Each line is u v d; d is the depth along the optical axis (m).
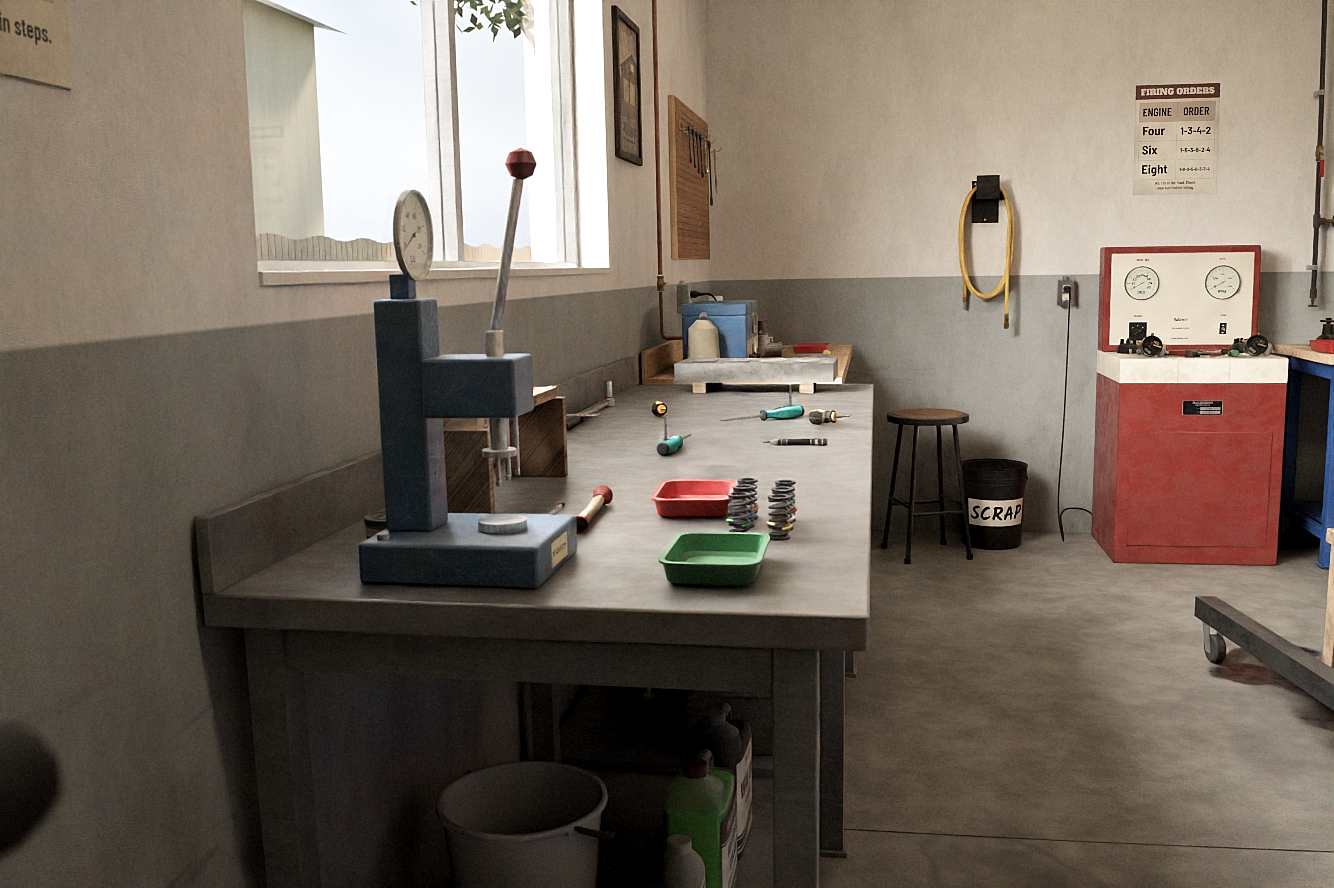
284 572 1.418
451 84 2.387
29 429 1.064
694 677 1.296
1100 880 2.342
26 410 1.060
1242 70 4.965
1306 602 4.197
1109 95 5.079
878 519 5.545
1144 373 4.689
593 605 1.252
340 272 1.686
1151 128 5.066
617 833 2.253
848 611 1.209
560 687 2.909
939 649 3.806
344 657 1.370
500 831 2.001
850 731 3.152
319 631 1.371
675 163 4.397
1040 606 4.251
